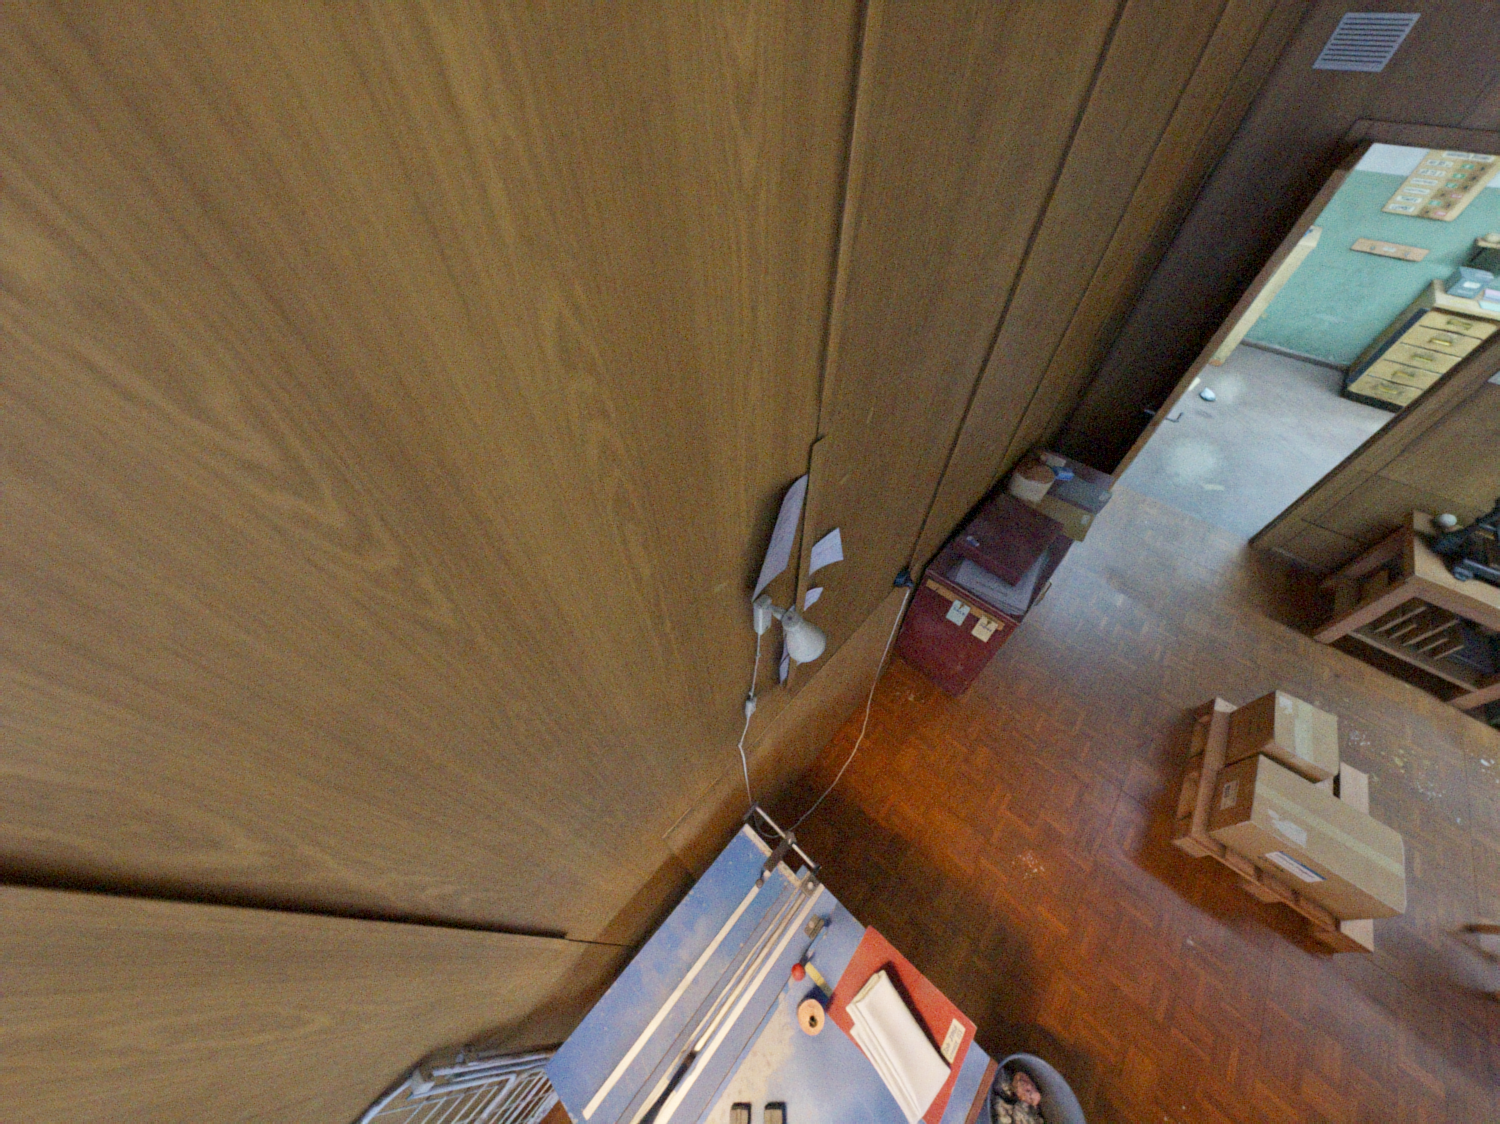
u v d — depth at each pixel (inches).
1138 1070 63.94
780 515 29.38
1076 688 100.47
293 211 9.09
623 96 12.18
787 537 33.70
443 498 14.10
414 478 13.21
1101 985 69.53
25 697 9.79
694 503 23.55
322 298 10.00
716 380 20.17
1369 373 172.70
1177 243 106.47
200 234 8.43
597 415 16.62
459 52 9.63
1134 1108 61.69
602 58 11.44
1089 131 36.68
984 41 21.75
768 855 54.36
